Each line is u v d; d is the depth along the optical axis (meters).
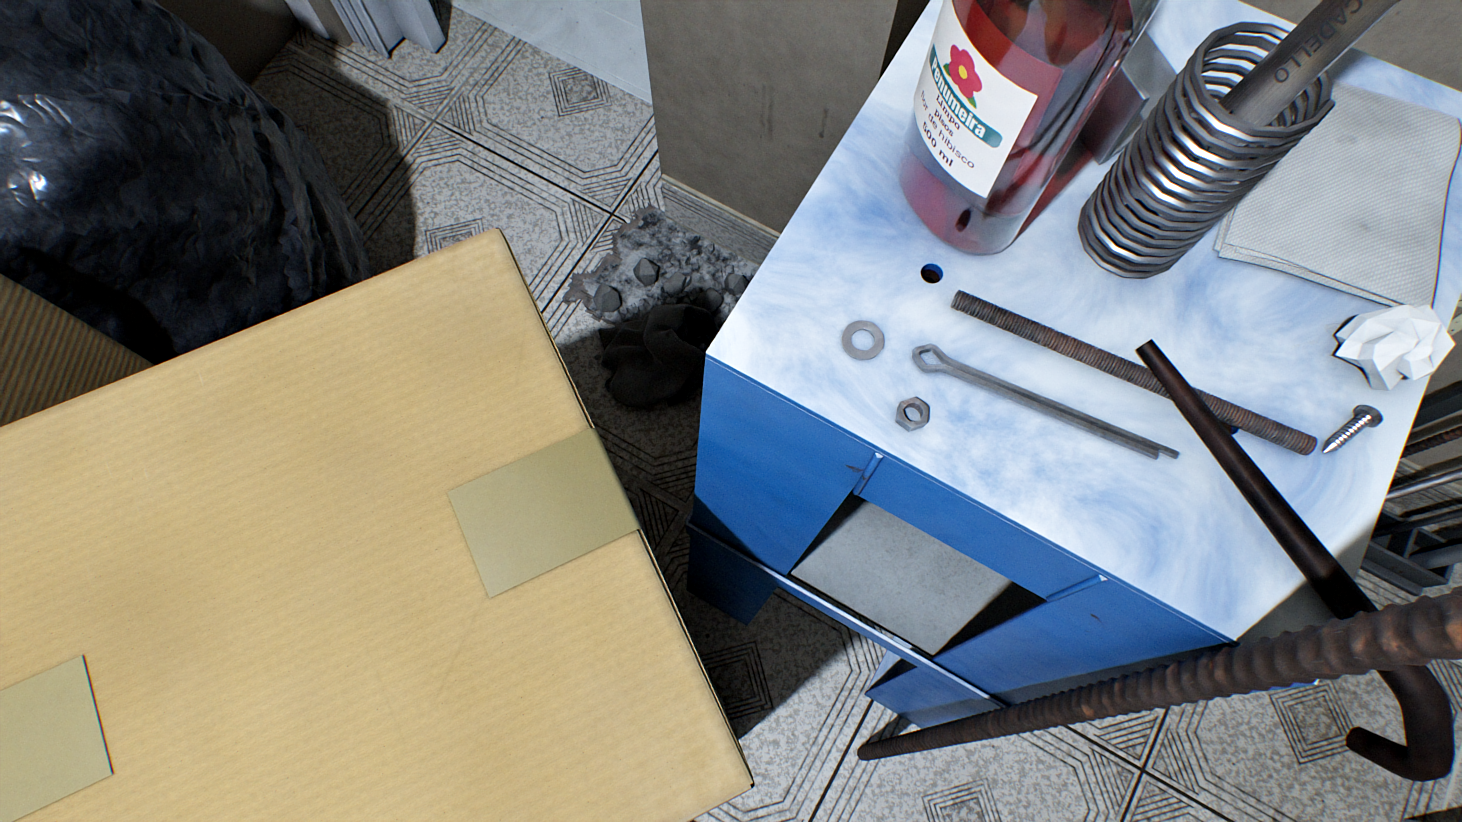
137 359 0.778
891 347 0.403
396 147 1.344
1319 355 0.403
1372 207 0.421
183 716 0.484
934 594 0.752
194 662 0.493
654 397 1.183
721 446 0.514
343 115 1.361
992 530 0.402
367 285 0.565
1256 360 0.402
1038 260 0.417
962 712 0.844
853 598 0.750
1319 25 0.307
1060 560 0.390
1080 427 0.389
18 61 0.677
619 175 1.331
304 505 0.521
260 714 0.484
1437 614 0.259
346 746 0.479
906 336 0.405
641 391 1.185
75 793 0.472
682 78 0.998
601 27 1.414
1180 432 0.391
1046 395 0.396
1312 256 0.411
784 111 0.952
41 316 0.672
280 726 0.482
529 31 1.411
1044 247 0.419
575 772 0.477
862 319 0.407
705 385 0.440
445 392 0.543
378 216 1.307
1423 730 0.353
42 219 0.675
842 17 0.789
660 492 1.183
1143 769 1.080
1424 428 1.031
